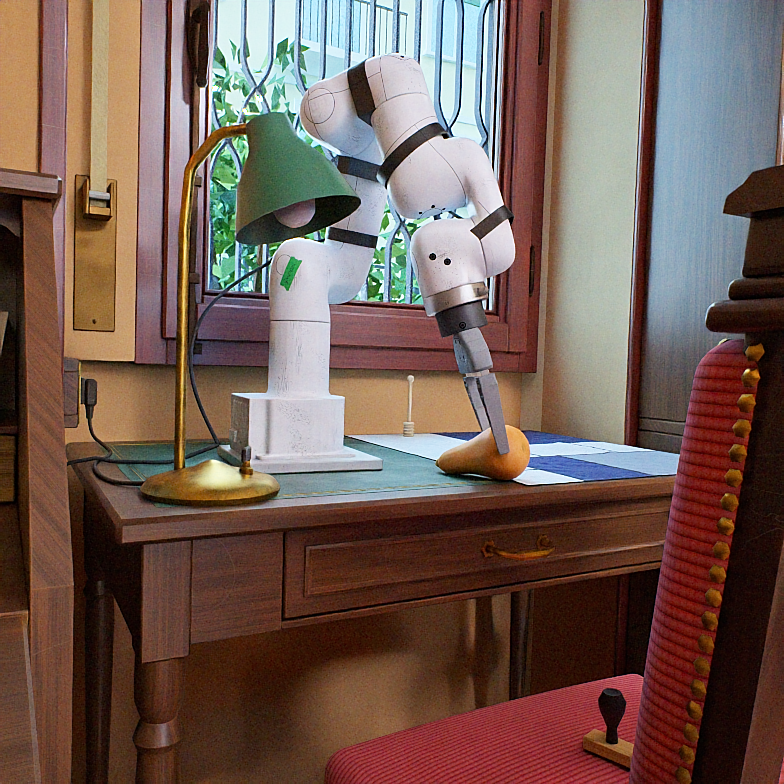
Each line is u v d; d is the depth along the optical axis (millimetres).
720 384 363
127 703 1210
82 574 1165
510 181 1473
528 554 814
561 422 1467
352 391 1381
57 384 490
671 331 1253
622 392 1324
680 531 384
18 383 666
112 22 1096
